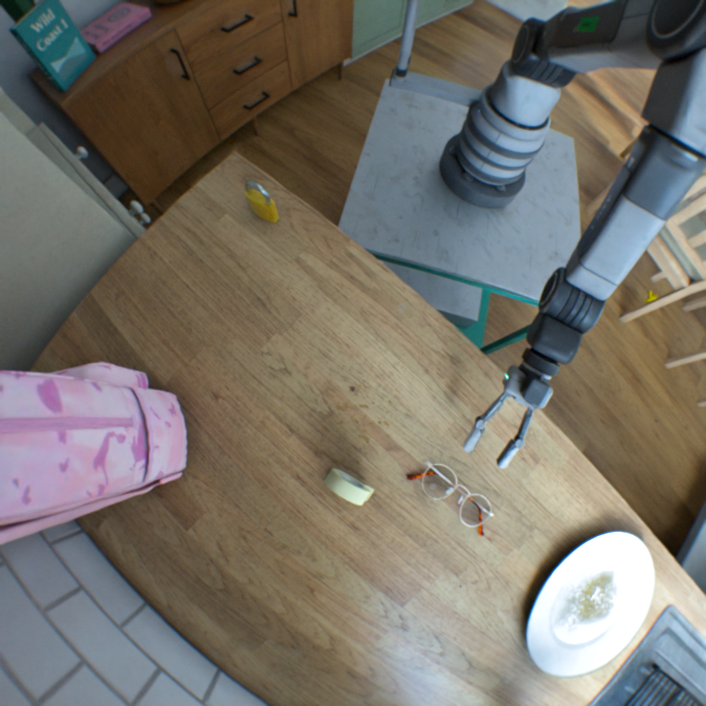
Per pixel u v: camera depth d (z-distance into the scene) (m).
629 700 0.335
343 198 1.497
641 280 1.449
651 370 1.368
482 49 1.734
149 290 0.470
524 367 0.348
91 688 0.220
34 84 0.788
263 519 0.418
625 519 0.411
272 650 0.384
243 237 0.482
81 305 0.467
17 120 0.578
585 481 0.423
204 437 0.435
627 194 0.206
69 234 0.414
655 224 0.205
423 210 0.689
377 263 0.475
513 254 0.674
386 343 0.457
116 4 0.782
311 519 0.419
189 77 0.937
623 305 1.423
